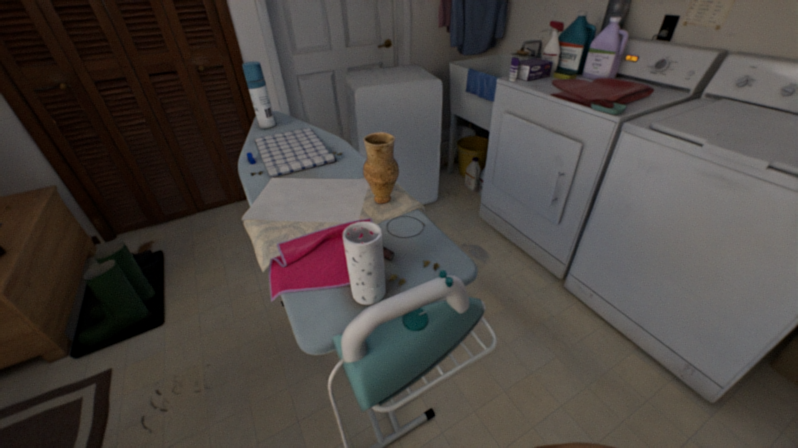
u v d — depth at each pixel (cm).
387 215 84.9
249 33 203.4
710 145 104.5
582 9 204.2
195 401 137.6
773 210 97.4
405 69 214.4
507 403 133.9
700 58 146.5
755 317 108.9
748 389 135.9
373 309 47.3
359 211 86.6
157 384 143.7
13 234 155.0
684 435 123.4
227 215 242.0
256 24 202.9
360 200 90.7
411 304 49.1
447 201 249.2
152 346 158.4
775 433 123.1
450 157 272.4
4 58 161.9
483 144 277.0
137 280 168.6
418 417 128.1
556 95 151.8
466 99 230.1
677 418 128.0
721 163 104.6
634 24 182.9
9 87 165.9
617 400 133.7
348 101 211.8
